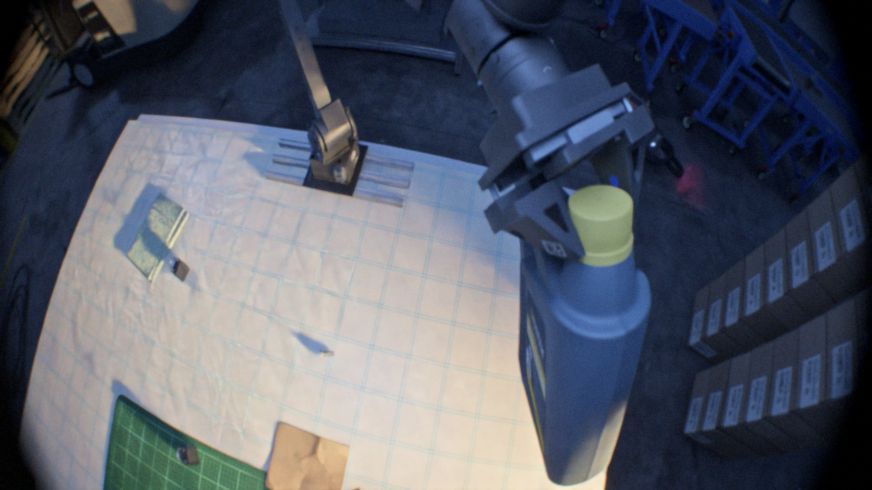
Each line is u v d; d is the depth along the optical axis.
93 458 0.550
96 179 1.806
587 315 0.222
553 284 0.252
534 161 0.189
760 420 0.875
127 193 0.865
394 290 0.796
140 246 0.782
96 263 0.765
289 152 0.932
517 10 0.179
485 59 0.218
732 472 1.254
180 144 0.941
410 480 0.640
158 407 0.641
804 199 2.096
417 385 0.718
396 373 0.726
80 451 0.546
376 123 2.002
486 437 0.680
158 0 1.752
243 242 0.822
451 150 1.947
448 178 0.917
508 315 0.785
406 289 0.799
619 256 0.204
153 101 2.093
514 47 0.201
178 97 2.098
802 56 1.652
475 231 0.862
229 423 0.653
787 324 0.964
